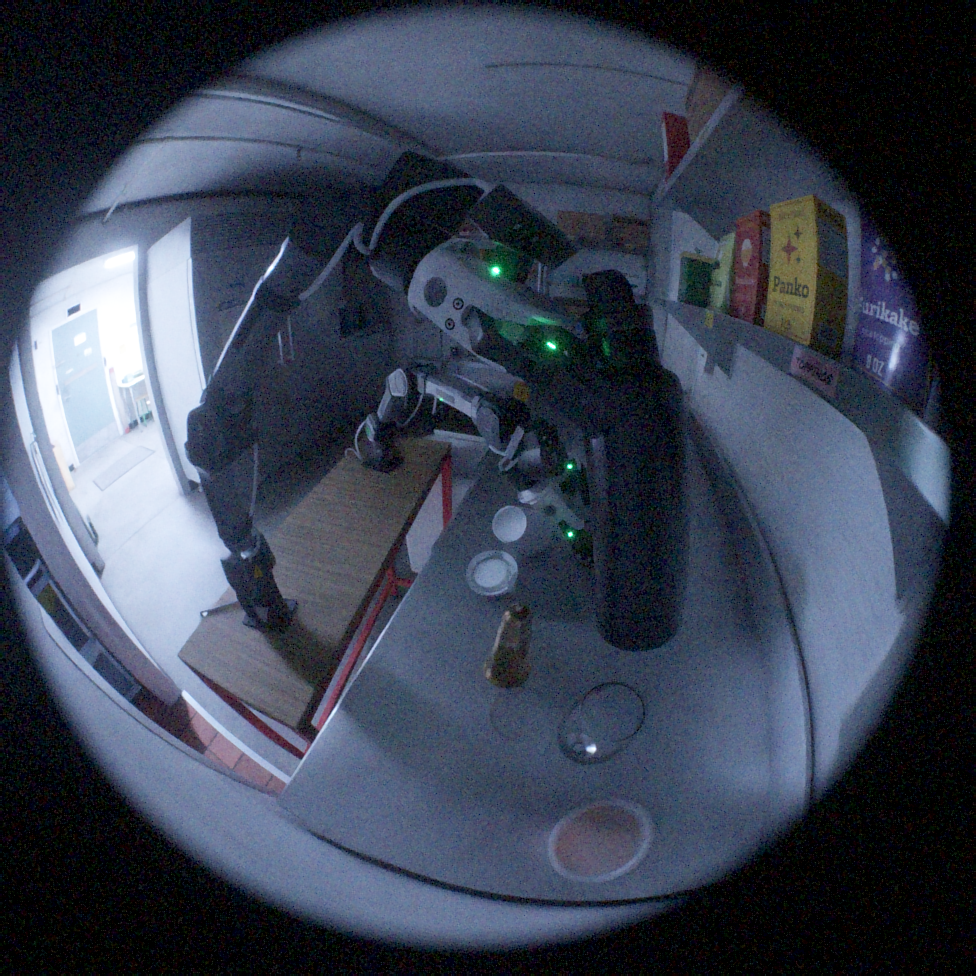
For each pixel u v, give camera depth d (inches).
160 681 35.04
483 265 8.80
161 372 69.31
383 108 40.56
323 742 14.19
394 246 9.32
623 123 40.55
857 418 4.66
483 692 17.86
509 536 23.88
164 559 66.33
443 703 17.18
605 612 9.49
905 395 4.07
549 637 21.16
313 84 24.78
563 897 6.52
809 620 14.03
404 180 8.32
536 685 18.21
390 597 66.35
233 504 17.43
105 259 59.98
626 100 30.46
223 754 32.66
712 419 41.45
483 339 7.01
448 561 26.99
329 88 27.77
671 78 18.11
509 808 11.75
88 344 94.28
